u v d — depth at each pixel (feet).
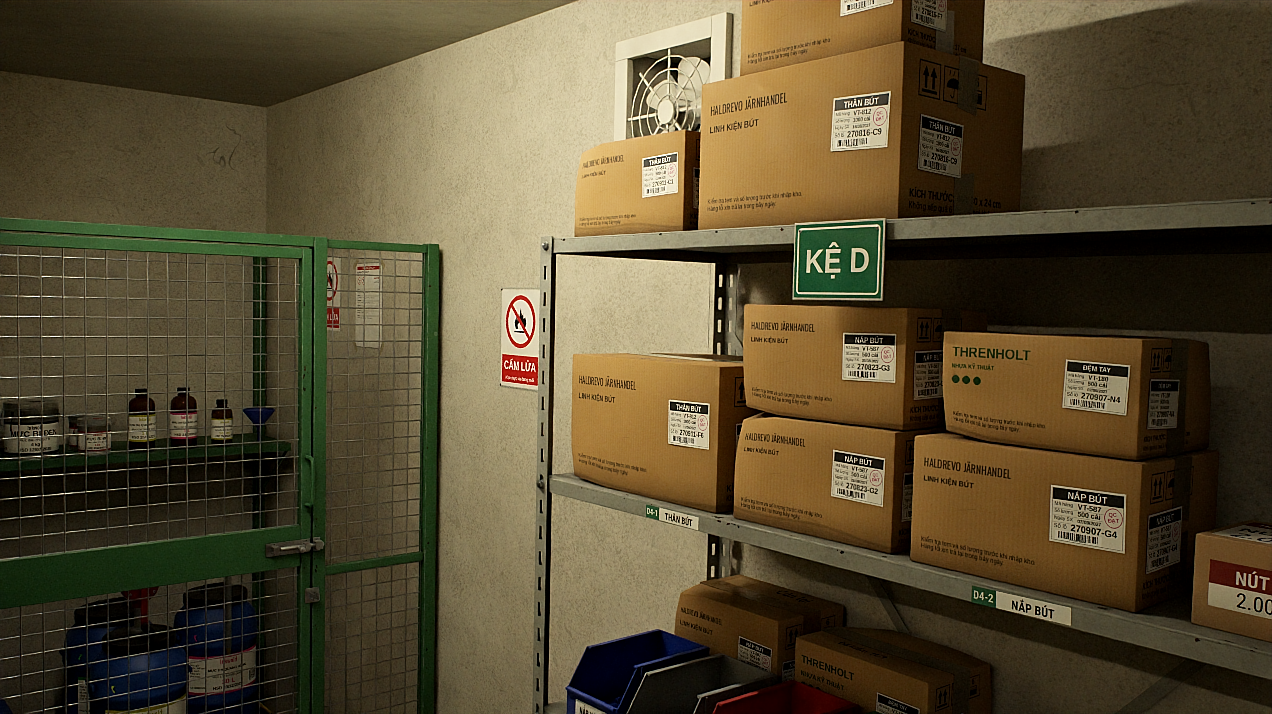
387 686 12.156
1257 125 5.051
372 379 12.312
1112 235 5.114
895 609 6.600
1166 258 5.387
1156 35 5.405
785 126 5.195
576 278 9.237
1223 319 5.183
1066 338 4.145
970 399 4.481
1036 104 5.915
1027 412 4.279
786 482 5.230
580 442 6.527
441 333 11.062
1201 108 5.244
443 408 11.057
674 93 8.438
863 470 4.868
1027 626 6.012
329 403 13.243
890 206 4.712
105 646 11.554
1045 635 5.929
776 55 5.351
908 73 4.672
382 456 12.151
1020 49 5.983
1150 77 5.432
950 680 5.764
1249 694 5.123
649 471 6.022
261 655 14.844
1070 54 5.758
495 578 10.337
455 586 10.932
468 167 10.589
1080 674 5.776
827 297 4.869
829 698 6.020
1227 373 5.173
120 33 10.673
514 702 10.115
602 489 6.277
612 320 8.861
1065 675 5.843
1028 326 5.975
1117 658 5.617
